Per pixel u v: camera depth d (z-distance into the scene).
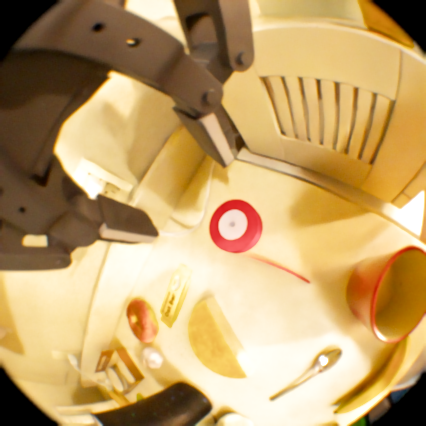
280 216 0.222
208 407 0.133
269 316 0.182
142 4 0.085
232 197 0.273
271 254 0.211
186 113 0.055
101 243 0.269
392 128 0.075
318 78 0.097
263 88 0.155
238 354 0.162
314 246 0.184
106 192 0.245
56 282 0.201
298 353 0.140
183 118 0.060
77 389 0.207
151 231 0.083
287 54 0.091
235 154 0.466
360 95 0.079
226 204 0.244
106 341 0.307
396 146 0.085
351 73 0.066
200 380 0.181
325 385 0.092
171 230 0.320
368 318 0.067
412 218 0.133
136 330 0.252
